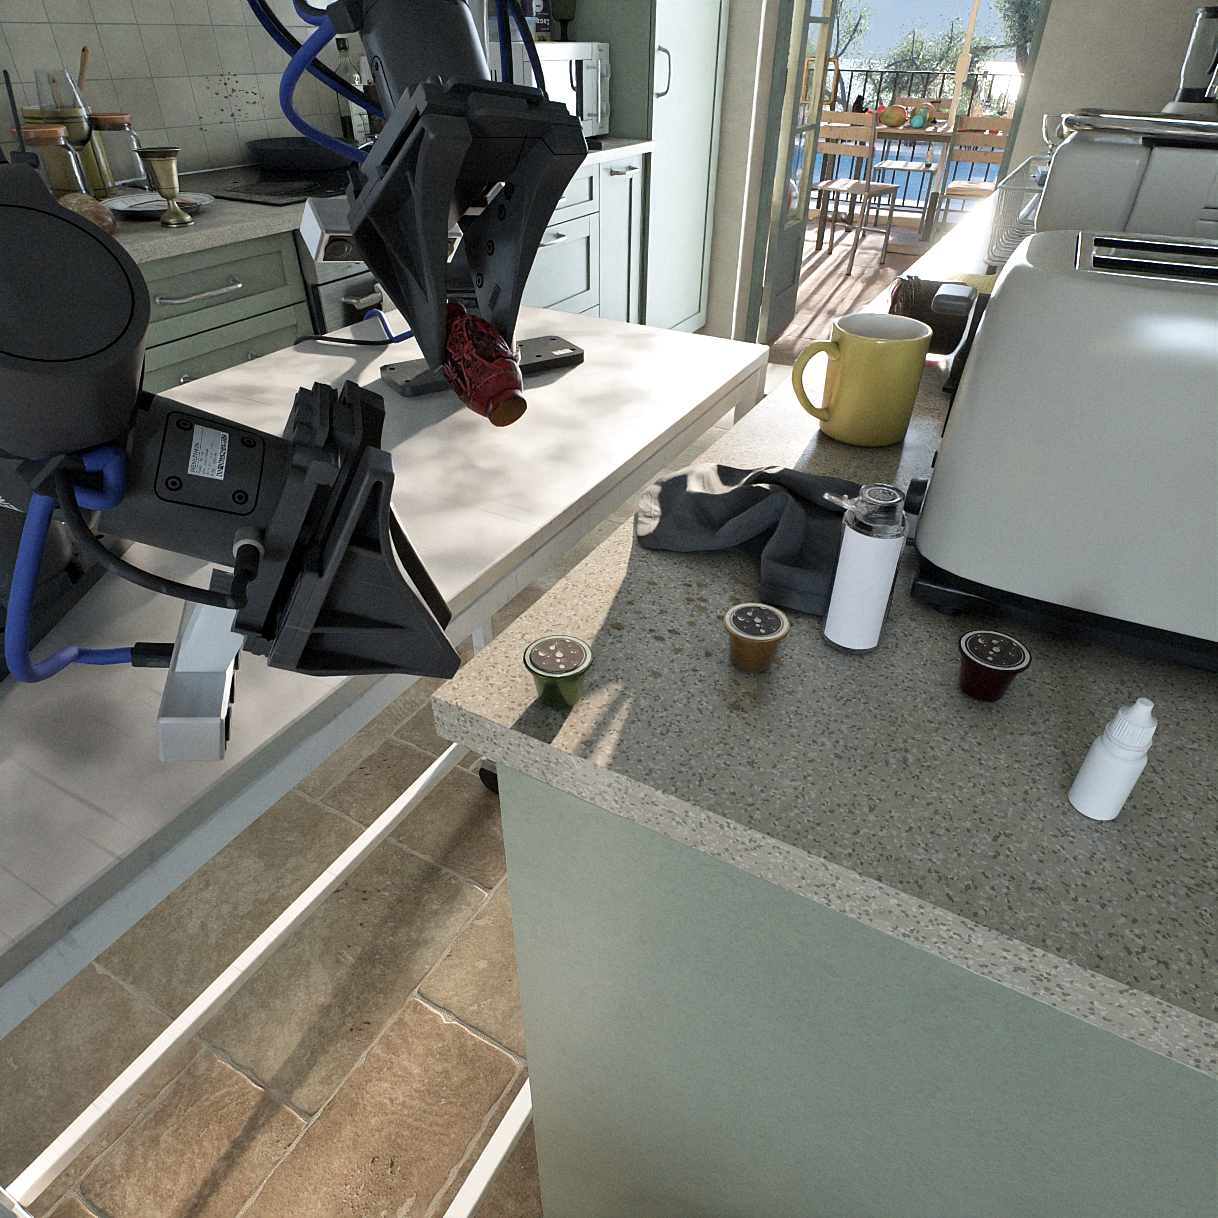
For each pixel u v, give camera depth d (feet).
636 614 1.661
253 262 5.291
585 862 1.485
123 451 0.941
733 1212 1.952
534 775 1.423
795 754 1.342
